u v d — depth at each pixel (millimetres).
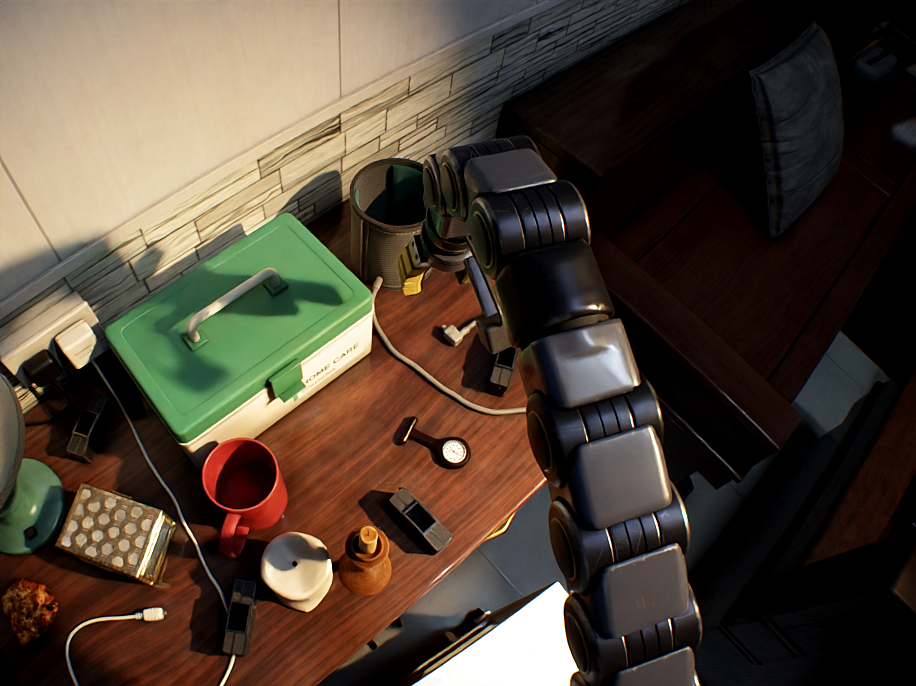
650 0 1159
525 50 993
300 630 661
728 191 1424
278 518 718
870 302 1681
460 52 882
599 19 1079
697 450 1166
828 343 1211
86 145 584
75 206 628
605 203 1112
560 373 291
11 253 609
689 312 1108
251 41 630
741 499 1434
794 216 1299
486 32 881
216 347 687
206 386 664
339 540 712
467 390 803
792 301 1265
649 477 280
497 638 782
